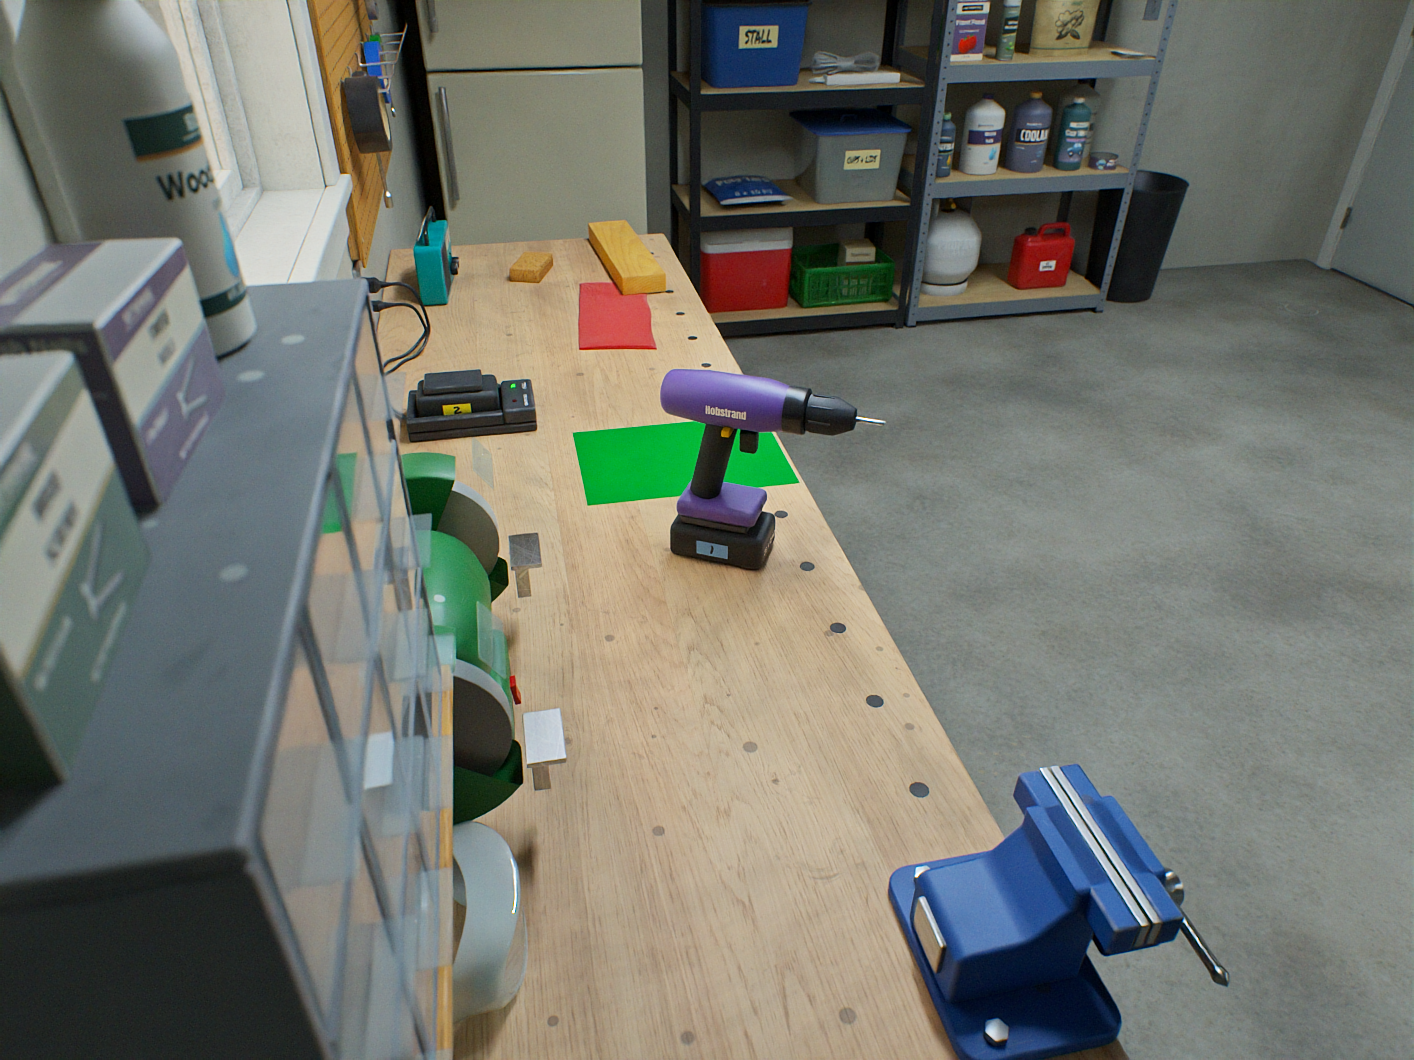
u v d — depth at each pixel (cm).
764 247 392.6
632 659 106.6
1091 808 74.3
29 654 23.8
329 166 143.9
